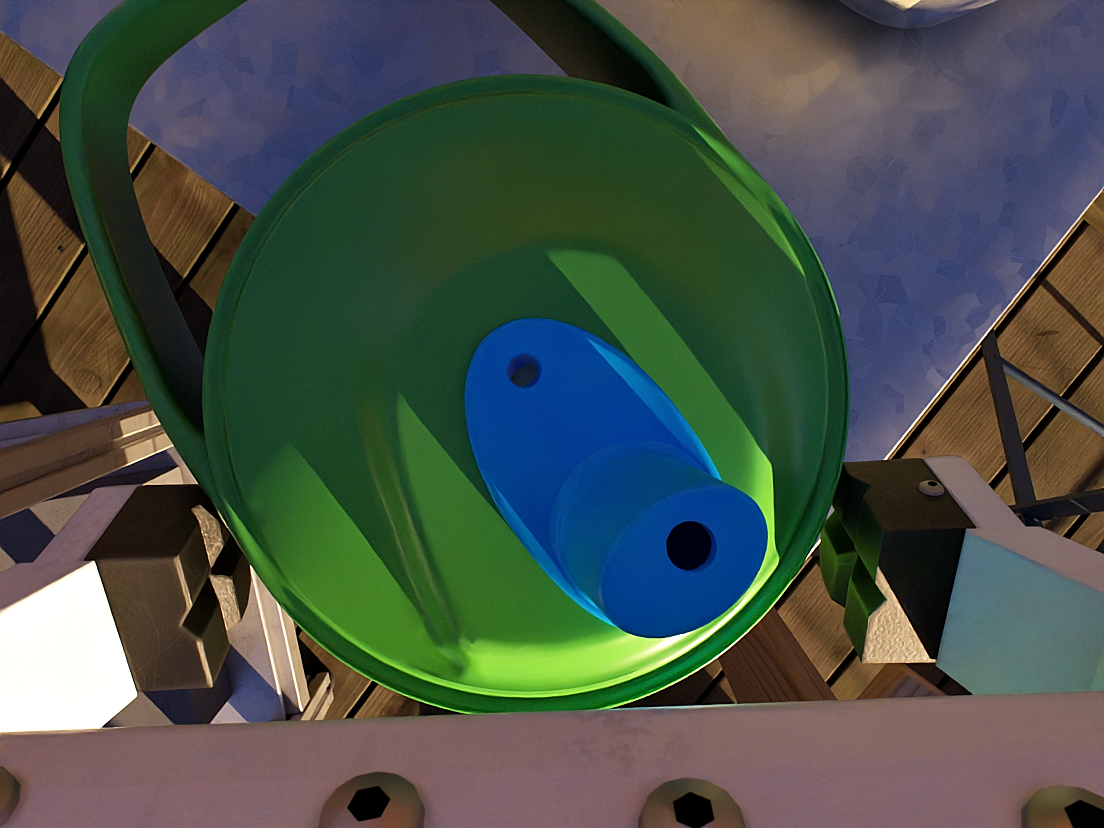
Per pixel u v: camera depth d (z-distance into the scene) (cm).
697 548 9.0
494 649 9.2
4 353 116.1
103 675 9.3
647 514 7.5
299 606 9.8
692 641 9.8
